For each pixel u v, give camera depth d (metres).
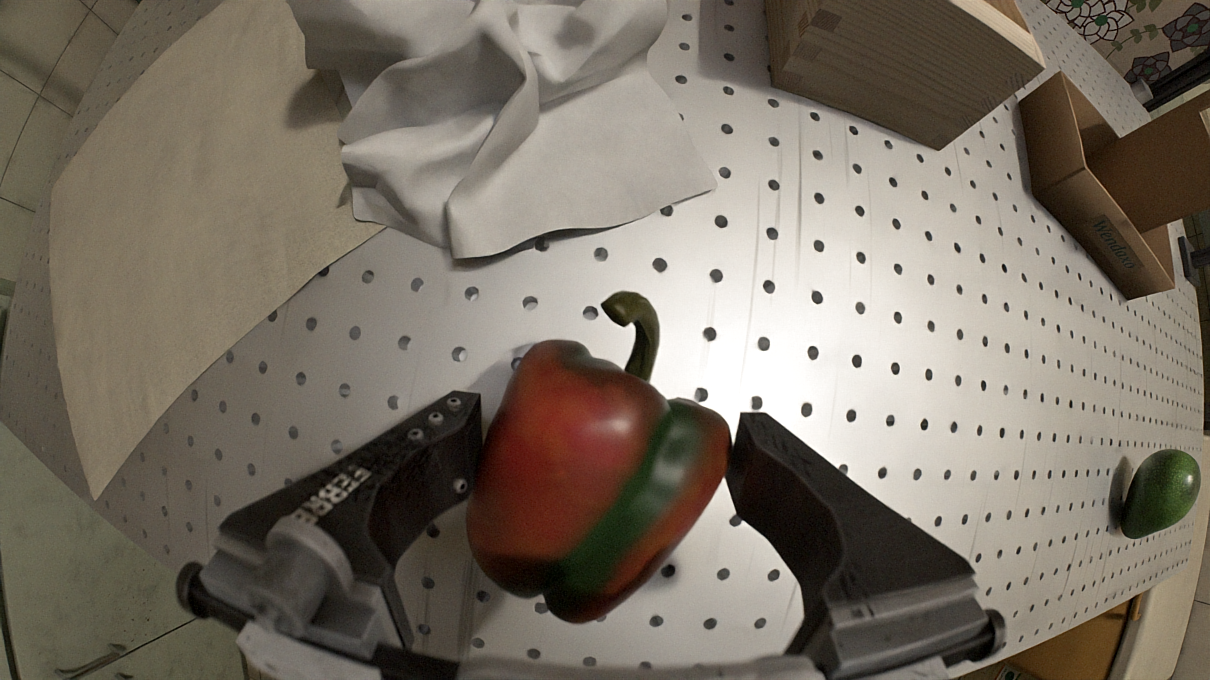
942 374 0.197
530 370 0.127
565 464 0.115
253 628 0.056
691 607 0.178
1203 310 0.422
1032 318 0.204
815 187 0.207
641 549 0.121
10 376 0.169
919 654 0.058
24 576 0.209
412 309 0.192
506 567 0.121
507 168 0.196
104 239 0.190
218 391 0.183
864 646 0.059
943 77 0.158
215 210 0.195
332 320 0.190
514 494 0.119
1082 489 0.189
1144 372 0.206
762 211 0.204
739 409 0.191
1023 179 0.220
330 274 0.193
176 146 0.201
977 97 0.158
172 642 0.491
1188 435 0.200
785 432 0.129
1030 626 0.173
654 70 0.213
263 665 0.054
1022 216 0.215
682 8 0.222
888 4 0.131
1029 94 0.216
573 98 0.207
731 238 0.201
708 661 0.174
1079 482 0.190
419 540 0.179
